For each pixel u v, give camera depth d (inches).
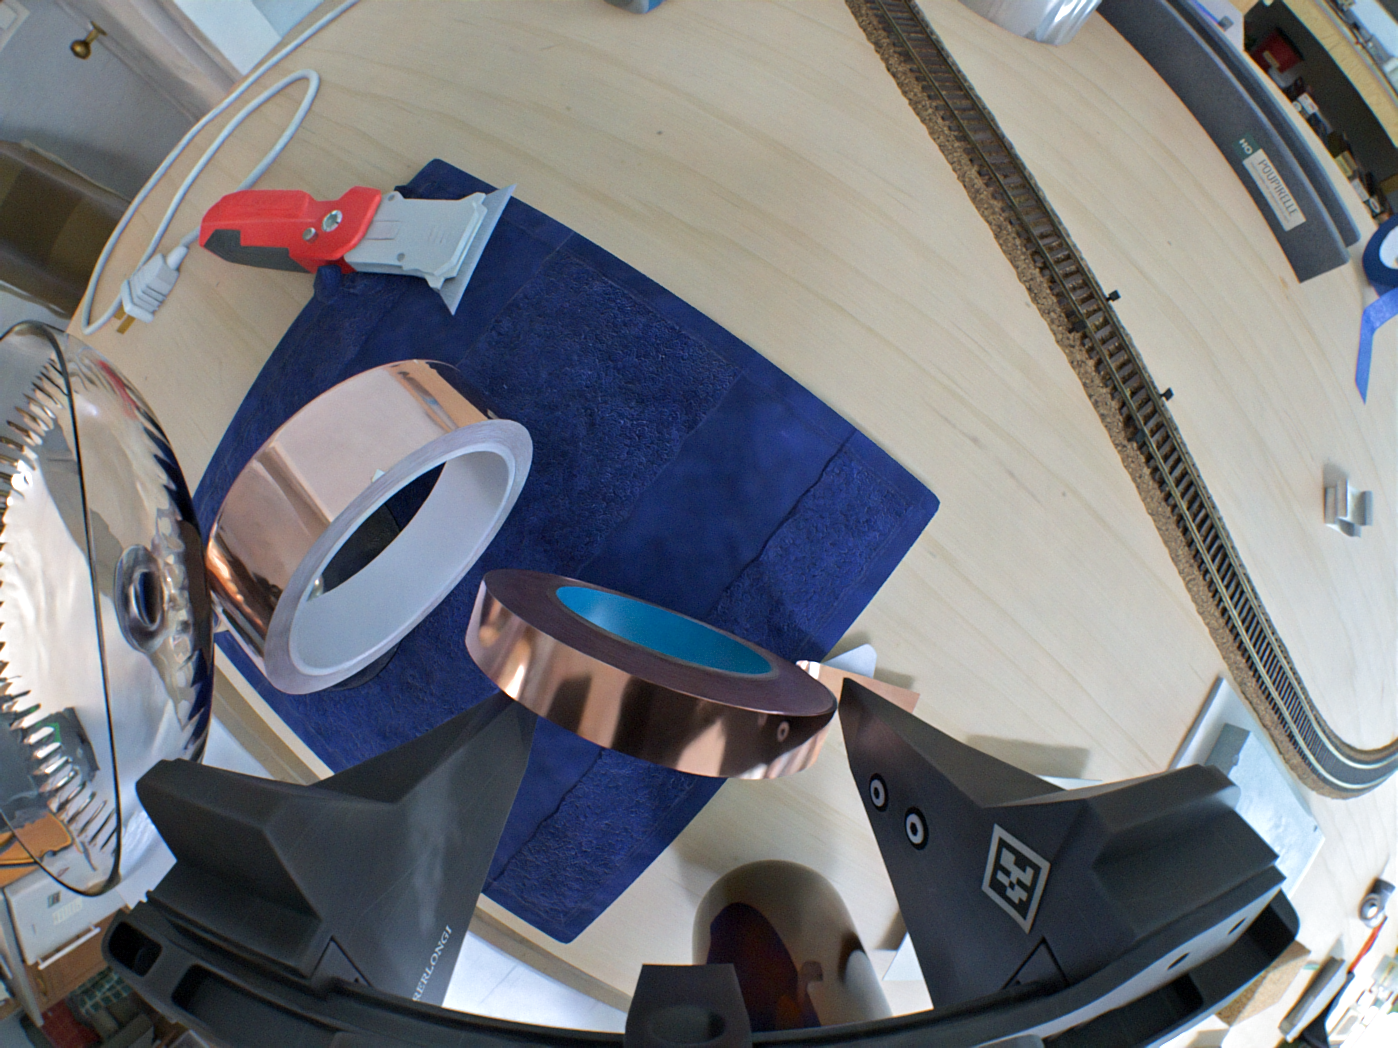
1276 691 7.08
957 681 7.25
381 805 2.37
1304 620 7.38
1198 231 7.52
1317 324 7.57
